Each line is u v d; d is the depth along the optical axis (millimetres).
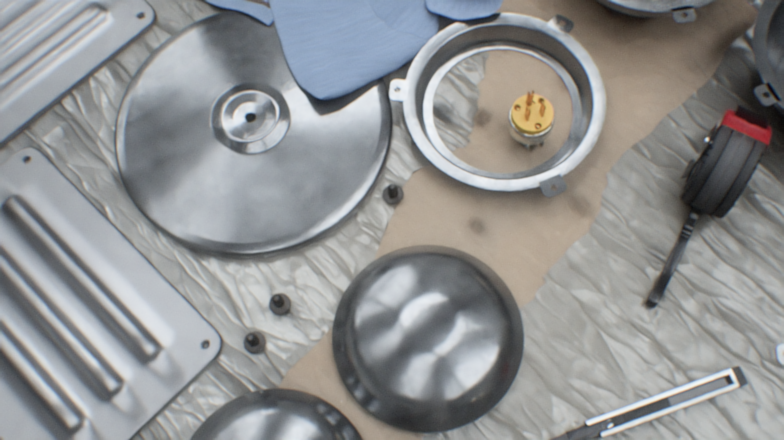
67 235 703
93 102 751
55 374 663
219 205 696
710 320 664
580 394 648
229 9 781
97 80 759
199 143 713
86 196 720
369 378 635
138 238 705
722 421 637
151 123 725
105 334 672
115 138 726
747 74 738
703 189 644
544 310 671
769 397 642
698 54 748
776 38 727
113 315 670
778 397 641
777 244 684
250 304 682
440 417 629
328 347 668
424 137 706
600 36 758
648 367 653
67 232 704
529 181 688
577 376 652
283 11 759
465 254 680
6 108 747
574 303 672
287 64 738
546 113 686
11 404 656
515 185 687
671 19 761
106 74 761
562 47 734
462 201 707
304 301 680
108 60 764
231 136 708
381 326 640
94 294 677
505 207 704
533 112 687
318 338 670
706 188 642
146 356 660
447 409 627
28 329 676
